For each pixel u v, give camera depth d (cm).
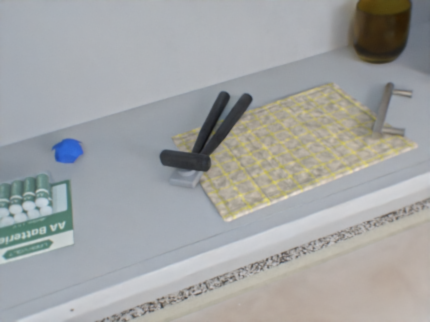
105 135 66.5
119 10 61.9
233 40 70.2
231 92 71.1
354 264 100.6
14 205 53.0
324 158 56.5
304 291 97.1
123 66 66.7
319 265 101.5
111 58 65.4
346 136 59.1
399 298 93.3
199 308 96.9
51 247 51.2
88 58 64.3
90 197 56.8
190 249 48.8
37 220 54.7
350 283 97.2
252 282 100.2
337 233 107.9
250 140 60.9
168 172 58.6
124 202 55.4
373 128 59.7
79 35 62.0
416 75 68.6
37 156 64.6
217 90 72.1
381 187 52.2
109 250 50.0
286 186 53.6
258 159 57.8
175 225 51.6
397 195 53.5
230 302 97.2
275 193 52.9
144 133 65.7
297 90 69.4
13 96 63.9
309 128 61.3
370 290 95.4
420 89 65.7
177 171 56.0
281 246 104.4
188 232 50.6
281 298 96.5
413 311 90.8
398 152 55.8
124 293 47.5
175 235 50.5
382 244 103.7
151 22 64.3
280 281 99.6
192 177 54.8
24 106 65.2
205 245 48.9
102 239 51.3
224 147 60.4
